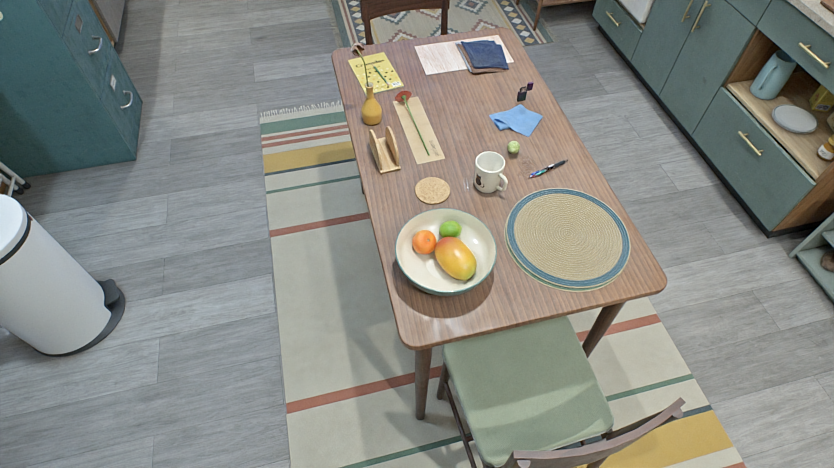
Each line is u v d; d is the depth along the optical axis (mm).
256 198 2388
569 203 1413
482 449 1298
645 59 2785
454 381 1405
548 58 3086
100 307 1931
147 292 2079
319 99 2822
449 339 1174
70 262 1782
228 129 2666
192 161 2524
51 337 1803
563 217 1382
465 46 1828
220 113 2740
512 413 1352
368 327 1997
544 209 1397
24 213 1583
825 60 1817
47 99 2159
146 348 1935
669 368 1916
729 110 2284
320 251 2209
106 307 1968
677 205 2403
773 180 2128
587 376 1416
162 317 2013
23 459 1695
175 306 2043
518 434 1320
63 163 2430
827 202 2113
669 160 2581
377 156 1463
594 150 2616
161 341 1953
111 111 2333
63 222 2286
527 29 3262
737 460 1725
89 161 2458
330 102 2809
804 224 2273
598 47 3163
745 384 1888
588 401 1375
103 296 1967
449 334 1179
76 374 1870
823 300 2108
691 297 2106
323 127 2681
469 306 1223
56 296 1715
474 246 1297
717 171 2512
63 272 1727
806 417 1819
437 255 1247
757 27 2062
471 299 1235
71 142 2351
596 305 1235
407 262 1261
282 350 1934
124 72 2593
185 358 1913
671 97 2640
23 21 1897
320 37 3179
